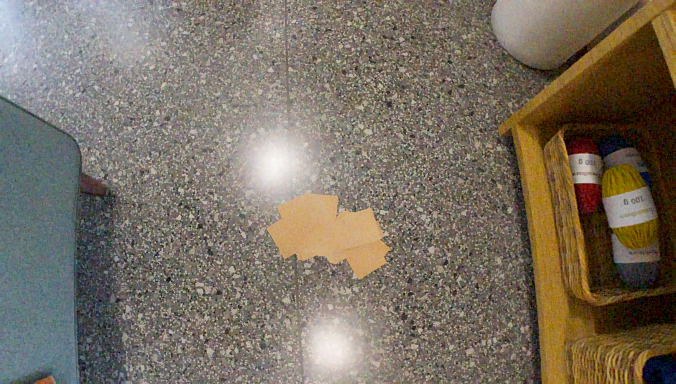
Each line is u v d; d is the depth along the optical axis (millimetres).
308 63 761
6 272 364
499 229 695
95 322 644
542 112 607
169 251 677
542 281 605
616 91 514
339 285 670
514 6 676
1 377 338
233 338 646
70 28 783
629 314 593
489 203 705
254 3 794
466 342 650
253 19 784
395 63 764
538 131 664
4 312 355
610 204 529
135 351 636
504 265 680
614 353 454
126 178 705
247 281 668
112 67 758
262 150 720
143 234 682
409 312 661
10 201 379
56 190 471
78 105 738
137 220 688
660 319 590
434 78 759
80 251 672
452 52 774
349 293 667
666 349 401
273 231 681
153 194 699
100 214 688
